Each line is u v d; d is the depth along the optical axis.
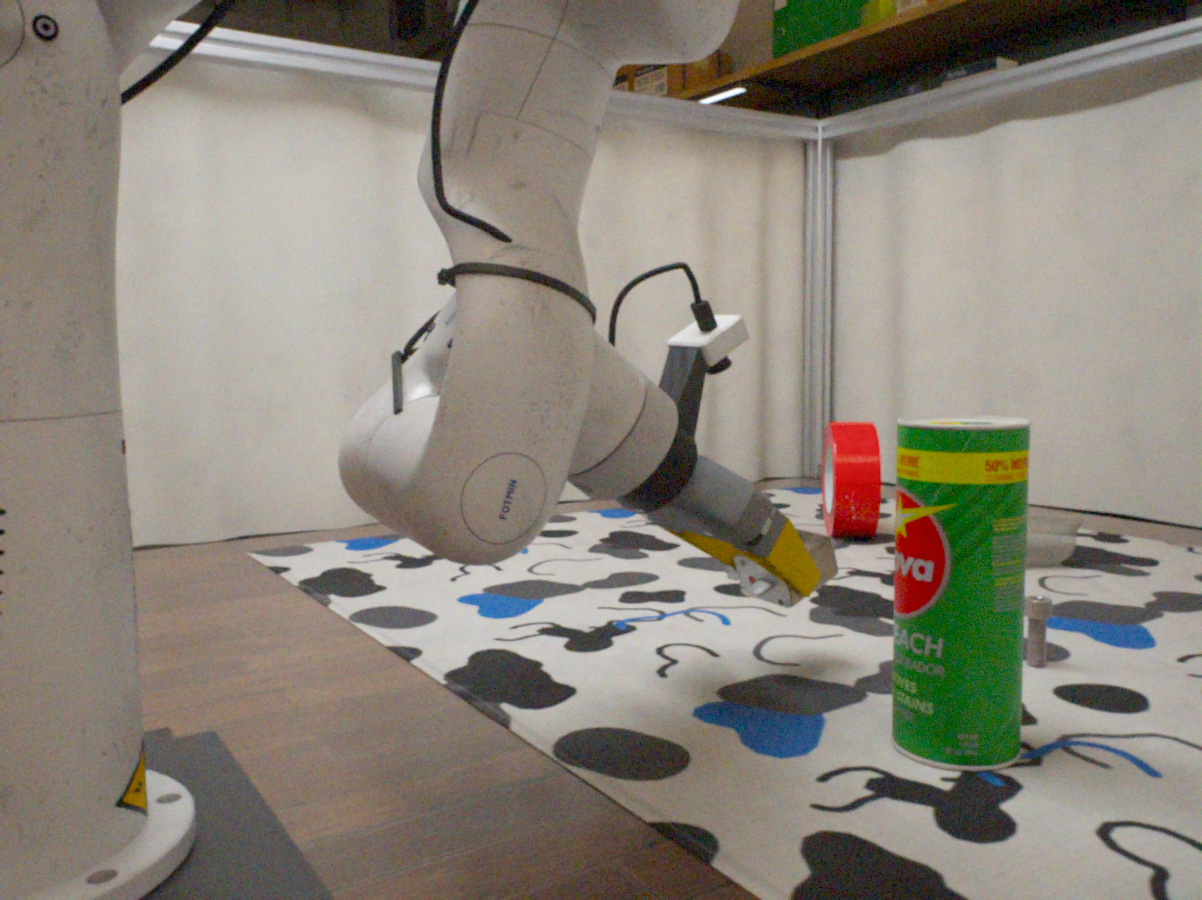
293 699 0.643
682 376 0.600
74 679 0.319
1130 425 1.262
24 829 0.310
